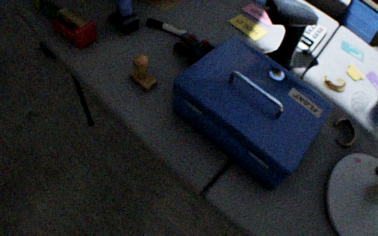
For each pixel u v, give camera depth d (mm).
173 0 731
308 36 662
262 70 472
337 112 553
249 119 413
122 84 553
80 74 564
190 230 1084
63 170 1181
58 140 1264
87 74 563
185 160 472
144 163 1239
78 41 580
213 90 439
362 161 464
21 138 1247
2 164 1153
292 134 403
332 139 513
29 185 1116
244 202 436
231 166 472
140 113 517
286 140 397
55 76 1487
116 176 1193
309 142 397
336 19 2062
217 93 436
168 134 497
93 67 575
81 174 1181
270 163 390
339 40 705
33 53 1590
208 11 711
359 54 679
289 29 509
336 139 514
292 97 443
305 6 467
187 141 492
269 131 404
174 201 1151
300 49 657
